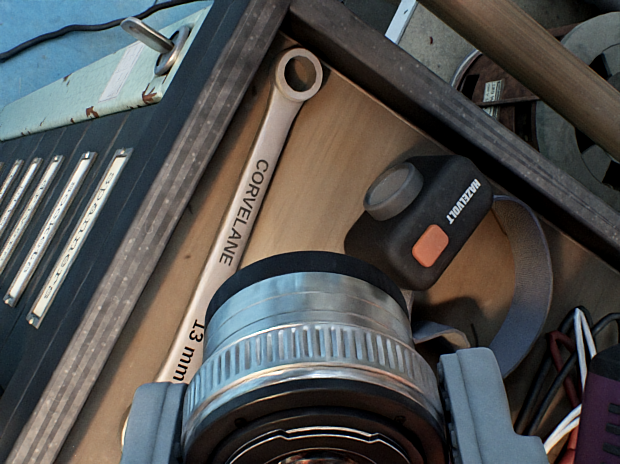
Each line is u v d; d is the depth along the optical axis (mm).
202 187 350
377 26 1006
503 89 759
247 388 146
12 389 341
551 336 421
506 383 424
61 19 1252
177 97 353
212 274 347
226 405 147
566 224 428
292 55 355
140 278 320
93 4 1271
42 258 441
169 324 346
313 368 146
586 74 503
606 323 428
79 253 359
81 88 591
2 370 396
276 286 165
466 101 382
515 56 486
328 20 350
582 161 719
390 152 389
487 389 160
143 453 159
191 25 417
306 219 371
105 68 551
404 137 392
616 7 795
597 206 419
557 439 407
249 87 357
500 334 417
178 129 328
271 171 357
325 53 367
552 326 435
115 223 336
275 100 356
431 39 827
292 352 148
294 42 365
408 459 152
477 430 152
